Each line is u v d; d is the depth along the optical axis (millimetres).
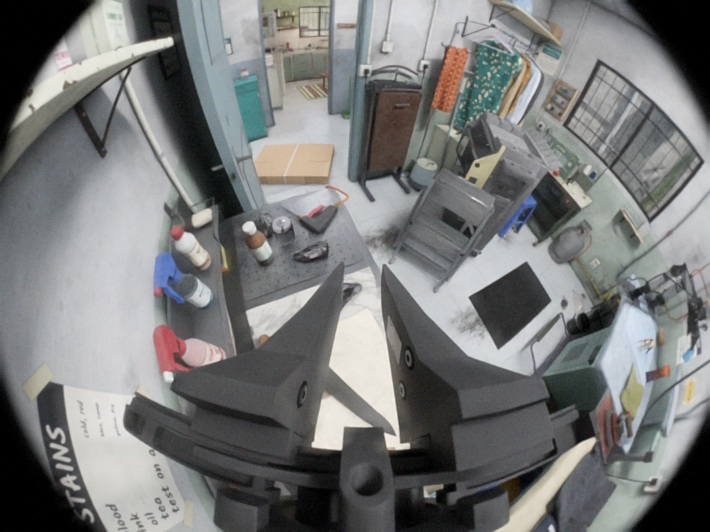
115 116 200
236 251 623
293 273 604
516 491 561
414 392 61
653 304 653
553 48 920
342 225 701
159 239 397
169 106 465
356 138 1698
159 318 326
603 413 418
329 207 707
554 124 1472
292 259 625
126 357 197
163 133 441
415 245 1583
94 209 179
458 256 1417
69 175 111
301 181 2057
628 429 264
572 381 939
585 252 1666
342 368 483
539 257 1902
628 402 394
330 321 81
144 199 345
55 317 82
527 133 1180
